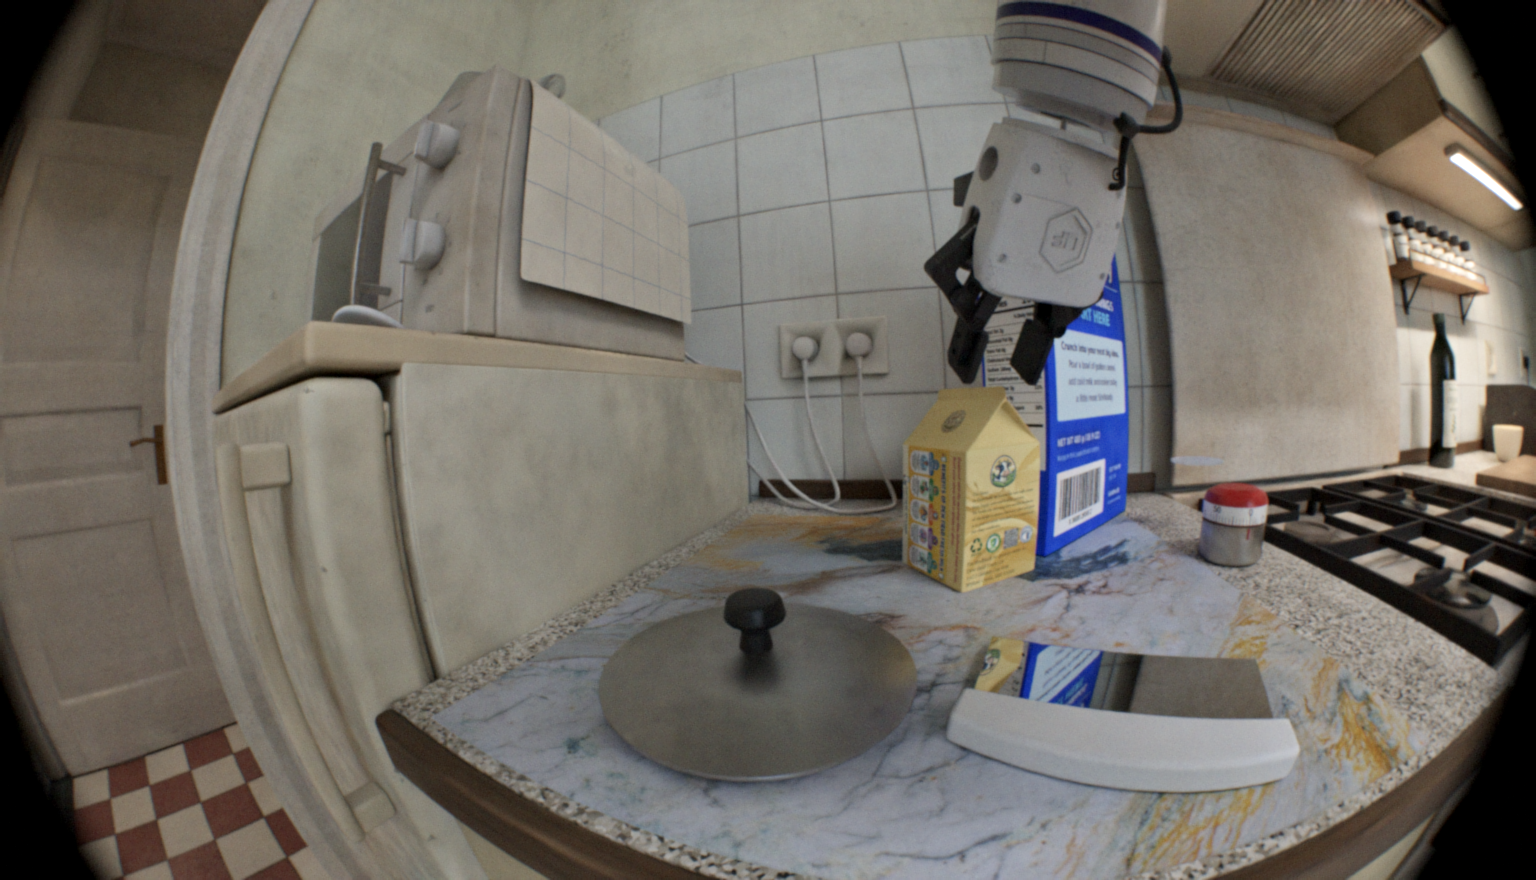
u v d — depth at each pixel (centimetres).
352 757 18.1
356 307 20.9
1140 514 41.7
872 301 64.2
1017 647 20.2
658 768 14.8
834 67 63.3
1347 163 26.2
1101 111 15.8
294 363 15.3
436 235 30.0
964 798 11.9
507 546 26.1
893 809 12.1
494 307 32.8
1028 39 15.6
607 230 43.7
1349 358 31.7
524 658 23.1
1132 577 26.7
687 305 60.4
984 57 54.7
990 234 22.2
